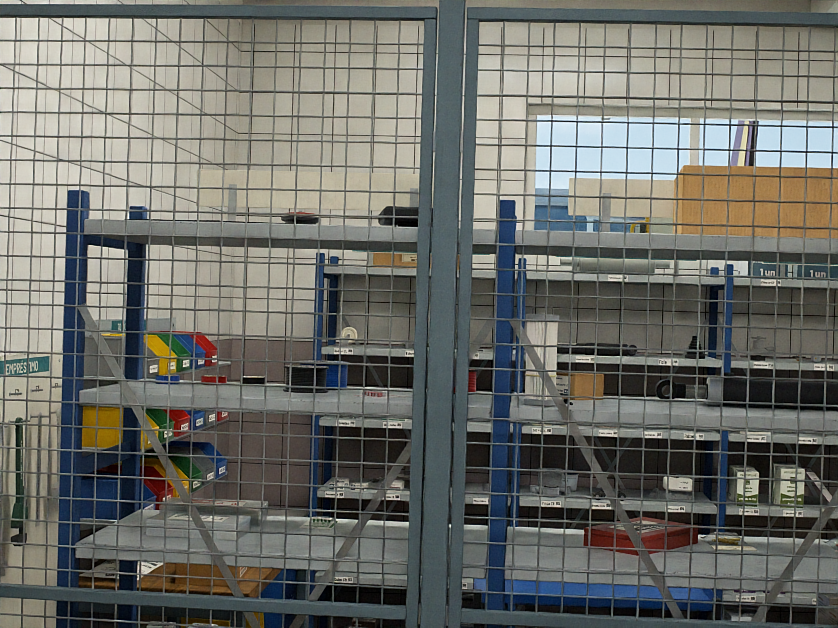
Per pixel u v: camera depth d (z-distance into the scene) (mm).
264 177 3031
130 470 3024
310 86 6044
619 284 5922
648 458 5912
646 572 2514
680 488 5536
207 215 5537
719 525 5432
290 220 2808
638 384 5915
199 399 2590
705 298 5889
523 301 5502
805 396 2674
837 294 5838
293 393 2729
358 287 6026
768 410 2650
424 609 2489
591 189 2966
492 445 2537
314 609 2520
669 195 2950
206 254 5541
